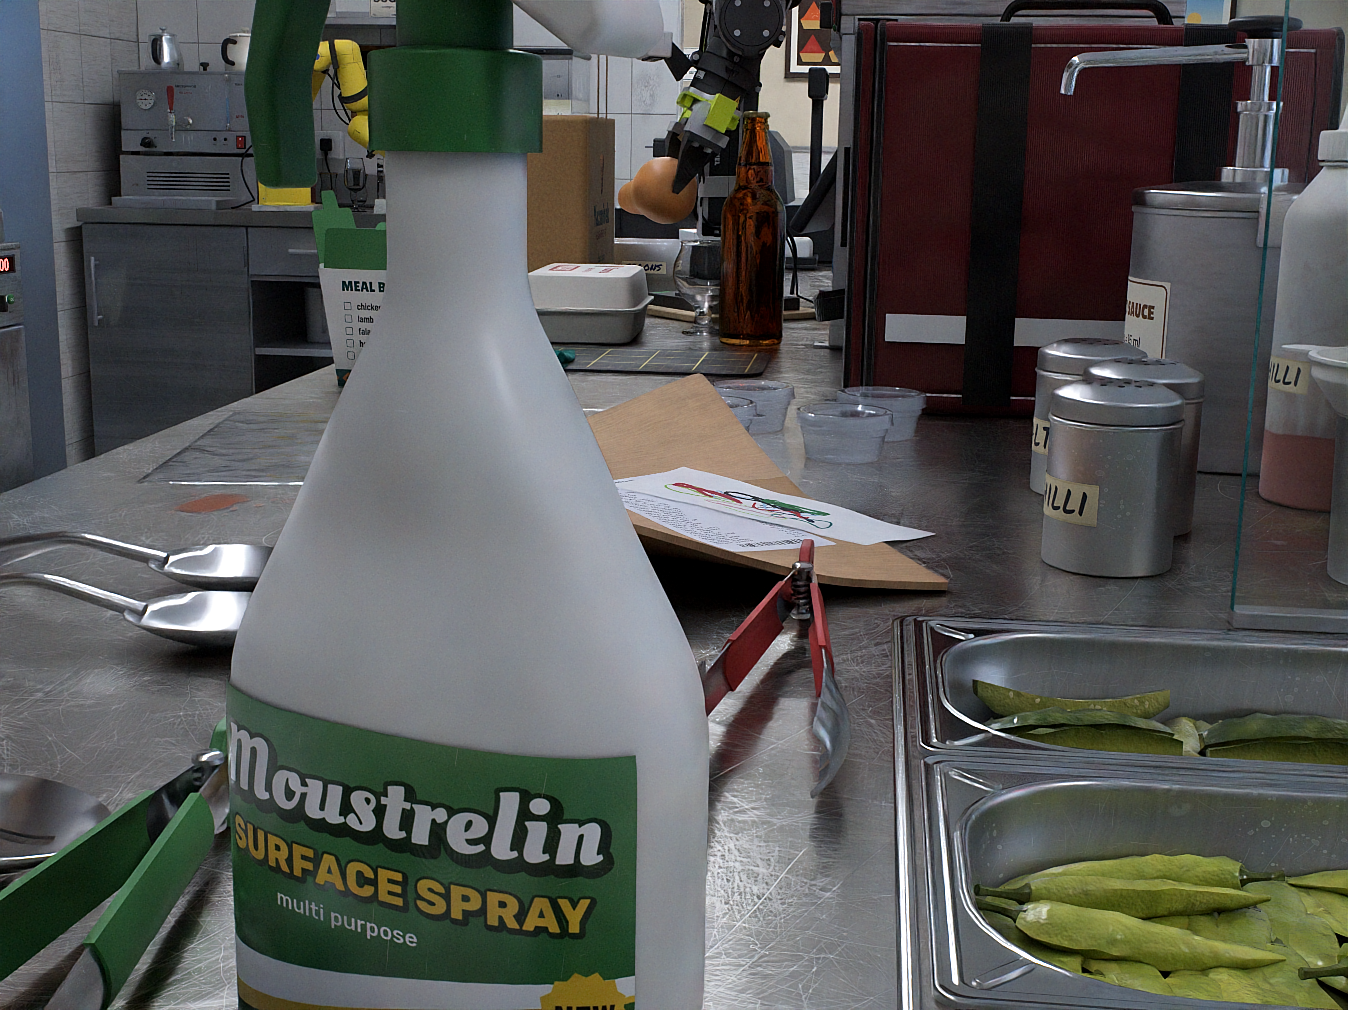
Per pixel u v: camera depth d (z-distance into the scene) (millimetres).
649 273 2291
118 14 5228
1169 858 548
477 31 307
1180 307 1118
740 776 571
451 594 313
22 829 505
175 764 573
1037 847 565
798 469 1115
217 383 4975
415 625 316
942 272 1323
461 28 306
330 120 5350
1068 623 754
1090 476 838
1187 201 1101
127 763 573
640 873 315
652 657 315
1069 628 748
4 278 3258
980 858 546
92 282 4911
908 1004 419
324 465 328
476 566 312
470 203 311
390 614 318
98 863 457
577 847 310
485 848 314
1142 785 568
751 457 1074
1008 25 1278
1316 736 698
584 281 1770
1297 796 562
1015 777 572
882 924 464
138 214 4873
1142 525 839
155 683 658
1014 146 1291
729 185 2041
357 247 1409
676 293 2098
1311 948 515
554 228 1962
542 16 294
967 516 981
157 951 442
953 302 1326
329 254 1418
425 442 312
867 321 1338
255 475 1064
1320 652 730
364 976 332
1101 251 1299
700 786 327
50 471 5019
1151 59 1136
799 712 637
